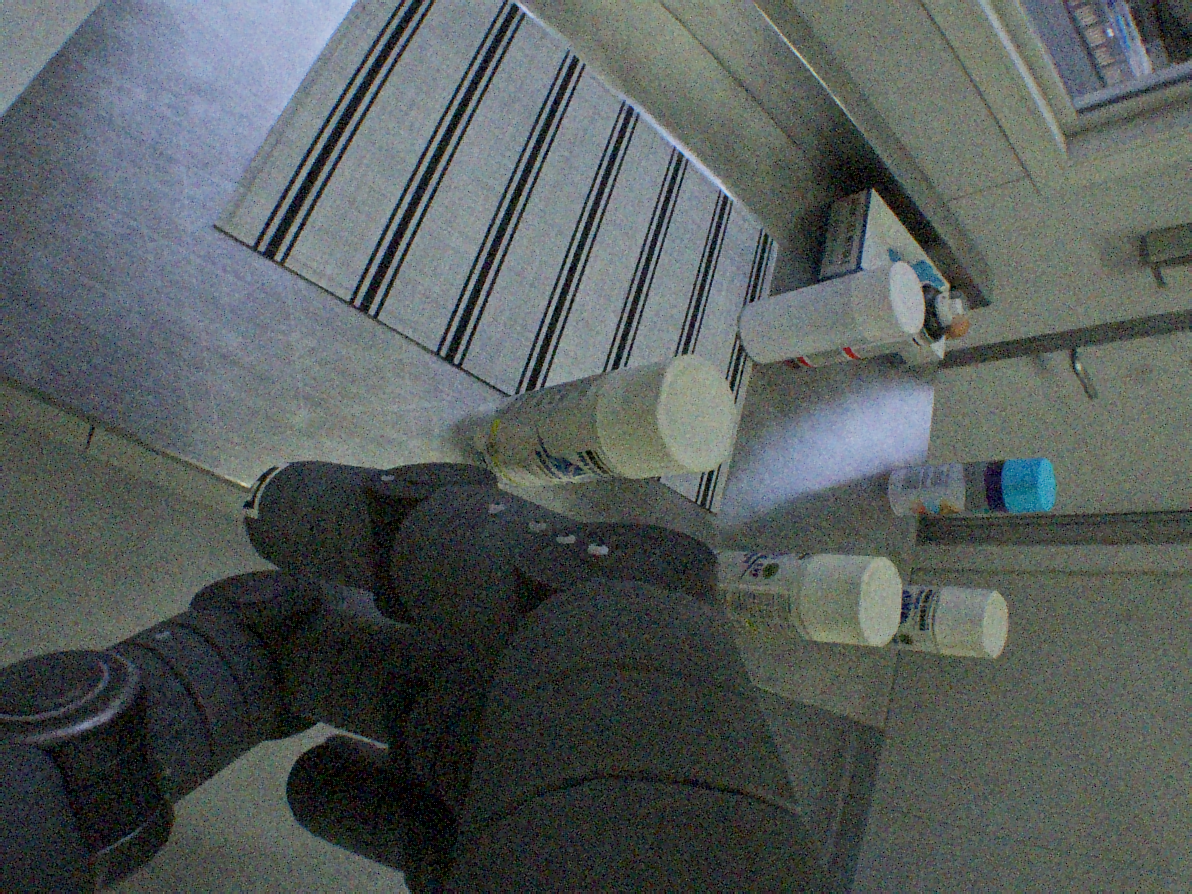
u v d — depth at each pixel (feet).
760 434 2.434
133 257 1.277
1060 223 2.915
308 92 1.515
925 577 8.129
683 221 2.268
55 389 1.176
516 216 1.856
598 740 0.181
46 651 3.339
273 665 0.489
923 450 3.206
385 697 0.467
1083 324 3.468
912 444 3.139
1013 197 2.883
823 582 1.633
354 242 1.567
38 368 1.159
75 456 3.529
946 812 6.750
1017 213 2.957
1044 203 2.848
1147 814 5.355
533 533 0.350
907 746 7.393
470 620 0.342
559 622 0.257
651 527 0.357
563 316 1.927
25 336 1.147
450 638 0.366
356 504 0.446
